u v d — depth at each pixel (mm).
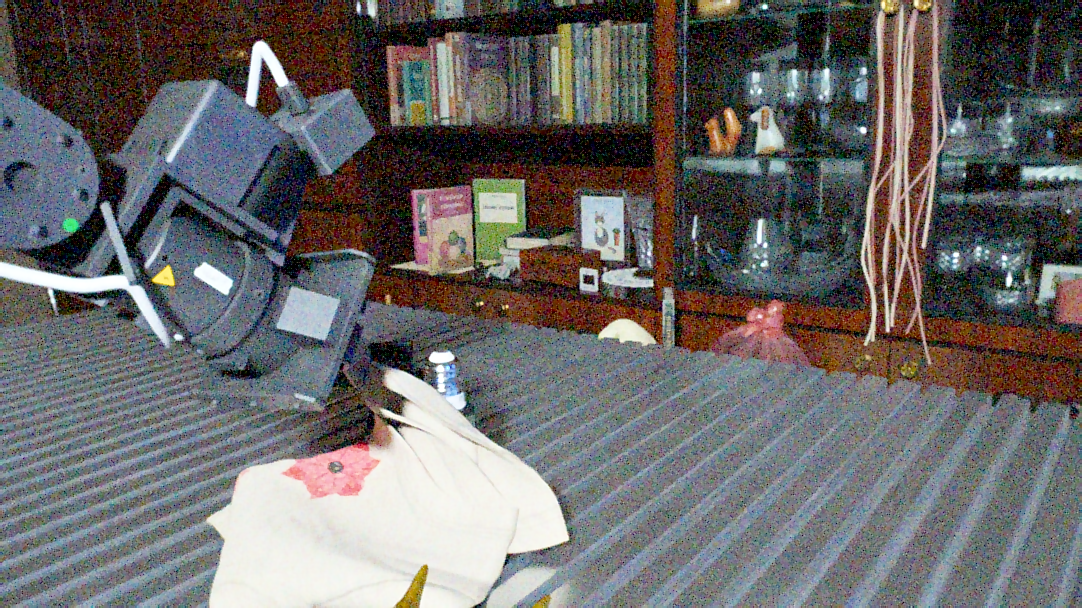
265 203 469
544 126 1987
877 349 1618
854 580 512
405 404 608
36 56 3231
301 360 486
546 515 553
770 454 714
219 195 442
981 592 498
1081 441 704
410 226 2510
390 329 1121
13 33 3296
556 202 2486
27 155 380
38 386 930
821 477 650
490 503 562
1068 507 595
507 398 844
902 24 1482
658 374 904
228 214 451
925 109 1493
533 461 710
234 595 495
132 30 2840
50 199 388
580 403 824
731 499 619
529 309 2090
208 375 532
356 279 491
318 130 497
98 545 583
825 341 1673
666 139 1789
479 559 529
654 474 663
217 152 437
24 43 3263
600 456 700
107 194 434
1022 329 1471
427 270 2348
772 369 909
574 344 1025
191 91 442
